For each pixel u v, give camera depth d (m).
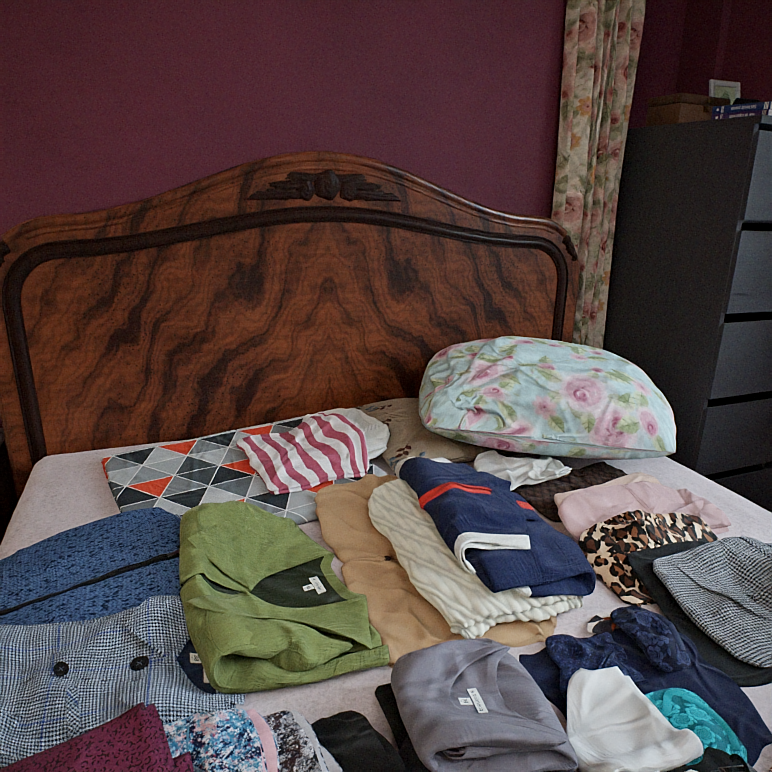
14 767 0.622
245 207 1.512
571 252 1.894
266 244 1.559
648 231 1.977
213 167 1.654
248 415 1.686
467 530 0.980
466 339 1.862
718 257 1.731
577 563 0.957
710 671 0.818
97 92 1.499
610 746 0.691
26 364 1.432
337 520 1.152
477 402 1.371
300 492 1.275
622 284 2.119
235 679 0.762
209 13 1.532
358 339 1.734
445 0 1.732
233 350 1.614
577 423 1.326
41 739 0.671
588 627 0.907
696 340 1.837
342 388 1.764
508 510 1.076
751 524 1.221
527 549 0.966
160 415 1.597
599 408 1.324
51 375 1.469
